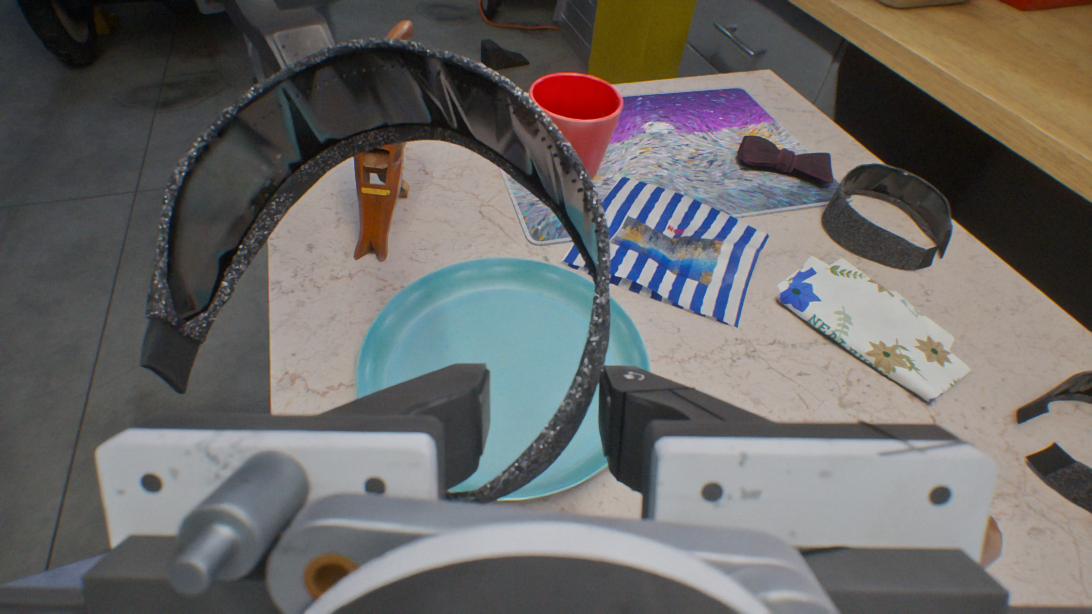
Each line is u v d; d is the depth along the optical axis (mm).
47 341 1379
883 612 66
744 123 803
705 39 1281
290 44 184
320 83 171
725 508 72
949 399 505
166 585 66
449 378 132
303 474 71
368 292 541
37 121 1991
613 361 499
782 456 70
